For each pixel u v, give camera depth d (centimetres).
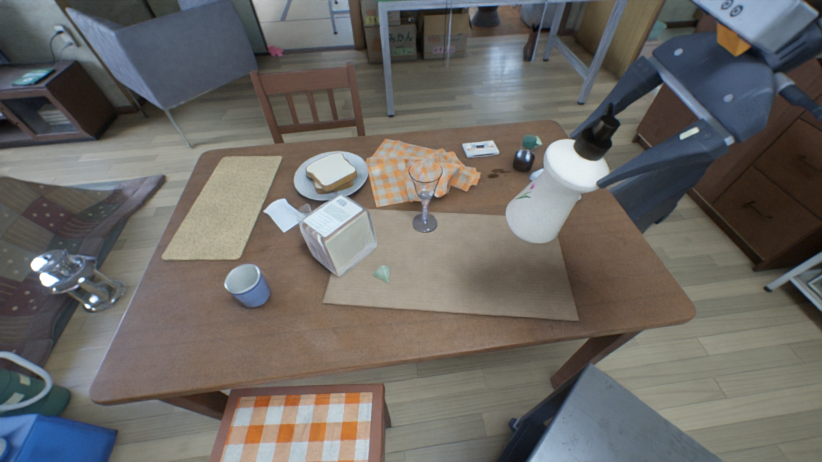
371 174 95.5
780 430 112.3
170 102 199.0
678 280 150.7
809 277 134.8
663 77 30.0
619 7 200.3
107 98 242.2
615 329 64.7
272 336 64.7
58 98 202.6
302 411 79.9
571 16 326.2
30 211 157.3
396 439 112.2
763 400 118.3
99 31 175.5
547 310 66.9
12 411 105.8
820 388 120.6
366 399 81.4
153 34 178.2
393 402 119.6
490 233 80.2
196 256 76.9
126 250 166.5
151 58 181.8
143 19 271.9
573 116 240.5
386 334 64.6
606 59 287.0
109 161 214.0
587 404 58.9
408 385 123.3
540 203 37.2
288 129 133.4
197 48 196.8
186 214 86.4
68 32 208.3
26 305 143.8
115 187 194.3
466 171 91.6
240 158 100.7
